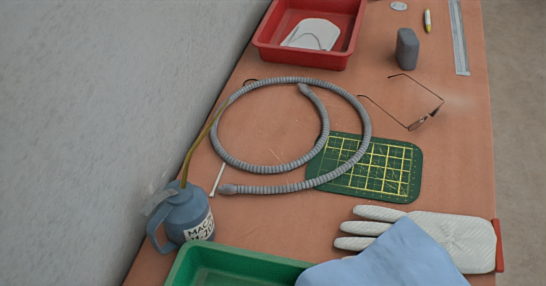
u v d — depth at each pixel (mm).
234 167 796
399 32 942
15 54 410
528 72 2290
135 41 617
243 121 871
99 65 547
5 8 386
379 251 641
